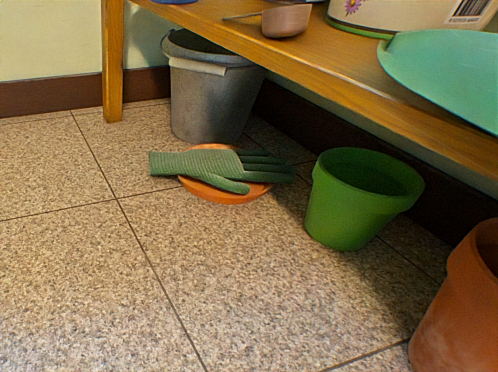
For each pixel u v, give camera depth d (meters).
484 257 0.299
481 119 0.171
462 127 0.179
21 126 0.707
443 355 0.283
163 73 0.780
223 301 0.380
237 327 0.356
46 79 0.710
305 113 0.624
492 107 0.177
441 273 0.412
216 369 0.322
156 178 0.564
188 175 0.522
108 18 0.591
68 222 0.480
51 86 0.722
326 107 0.594
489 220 0.278
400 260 0.428
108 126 0.709
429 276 0.408
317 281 0.402
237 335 0.349
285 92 0.659
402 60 0.218
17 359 0.329
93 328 0.355
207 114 0.595
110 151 0.631
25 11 0.635
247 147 0.644
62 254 0.434
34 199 0.520
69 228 0.471
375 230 0.407
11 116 0.736
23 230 0.468
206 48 0.671
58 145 0.647
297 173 0.577
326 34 0.326
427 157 0.461
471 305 0.247
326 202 0.412
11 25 0.642
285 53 0.280
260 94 0.725
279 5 0.441
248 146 0.647
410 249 0.442
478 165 0.175
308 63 0.261
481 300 0.240
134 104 0.795
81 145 0.647
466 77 0.194
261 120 0.732
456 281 0.261
